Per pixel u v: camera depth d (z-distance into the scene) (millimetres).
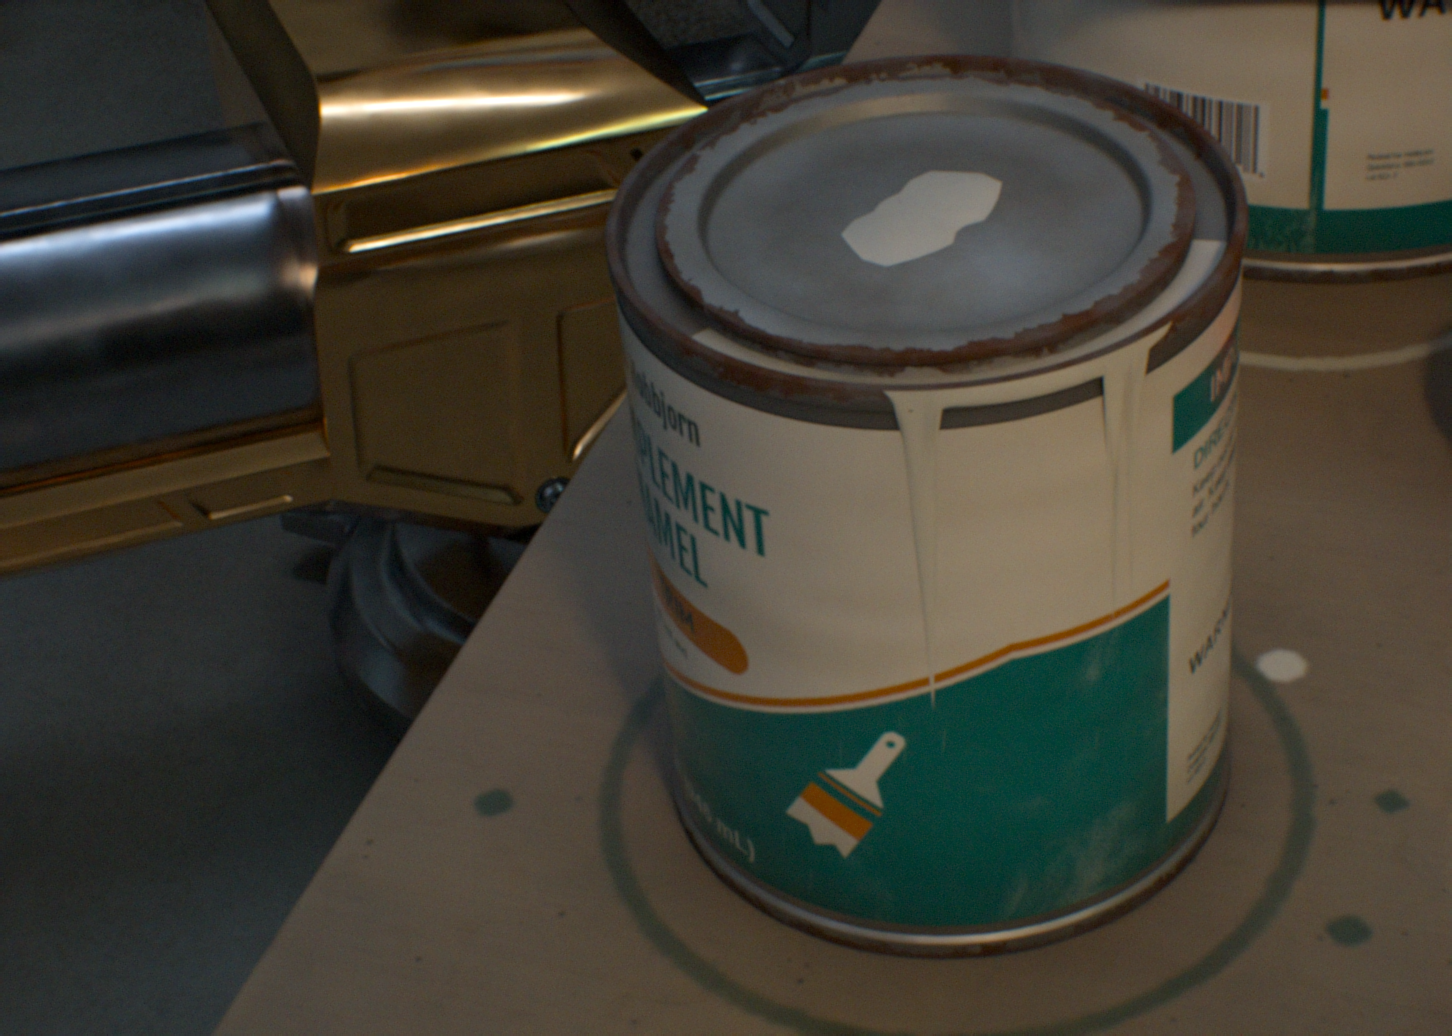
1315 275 670
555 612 596
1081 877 502
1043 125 501
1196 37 646
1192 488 471
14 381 1424
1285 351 651
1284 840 525
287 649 1778
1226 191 478
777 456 451
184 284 1447
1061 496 451
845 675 473
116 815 1667
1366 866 517
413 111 1407
